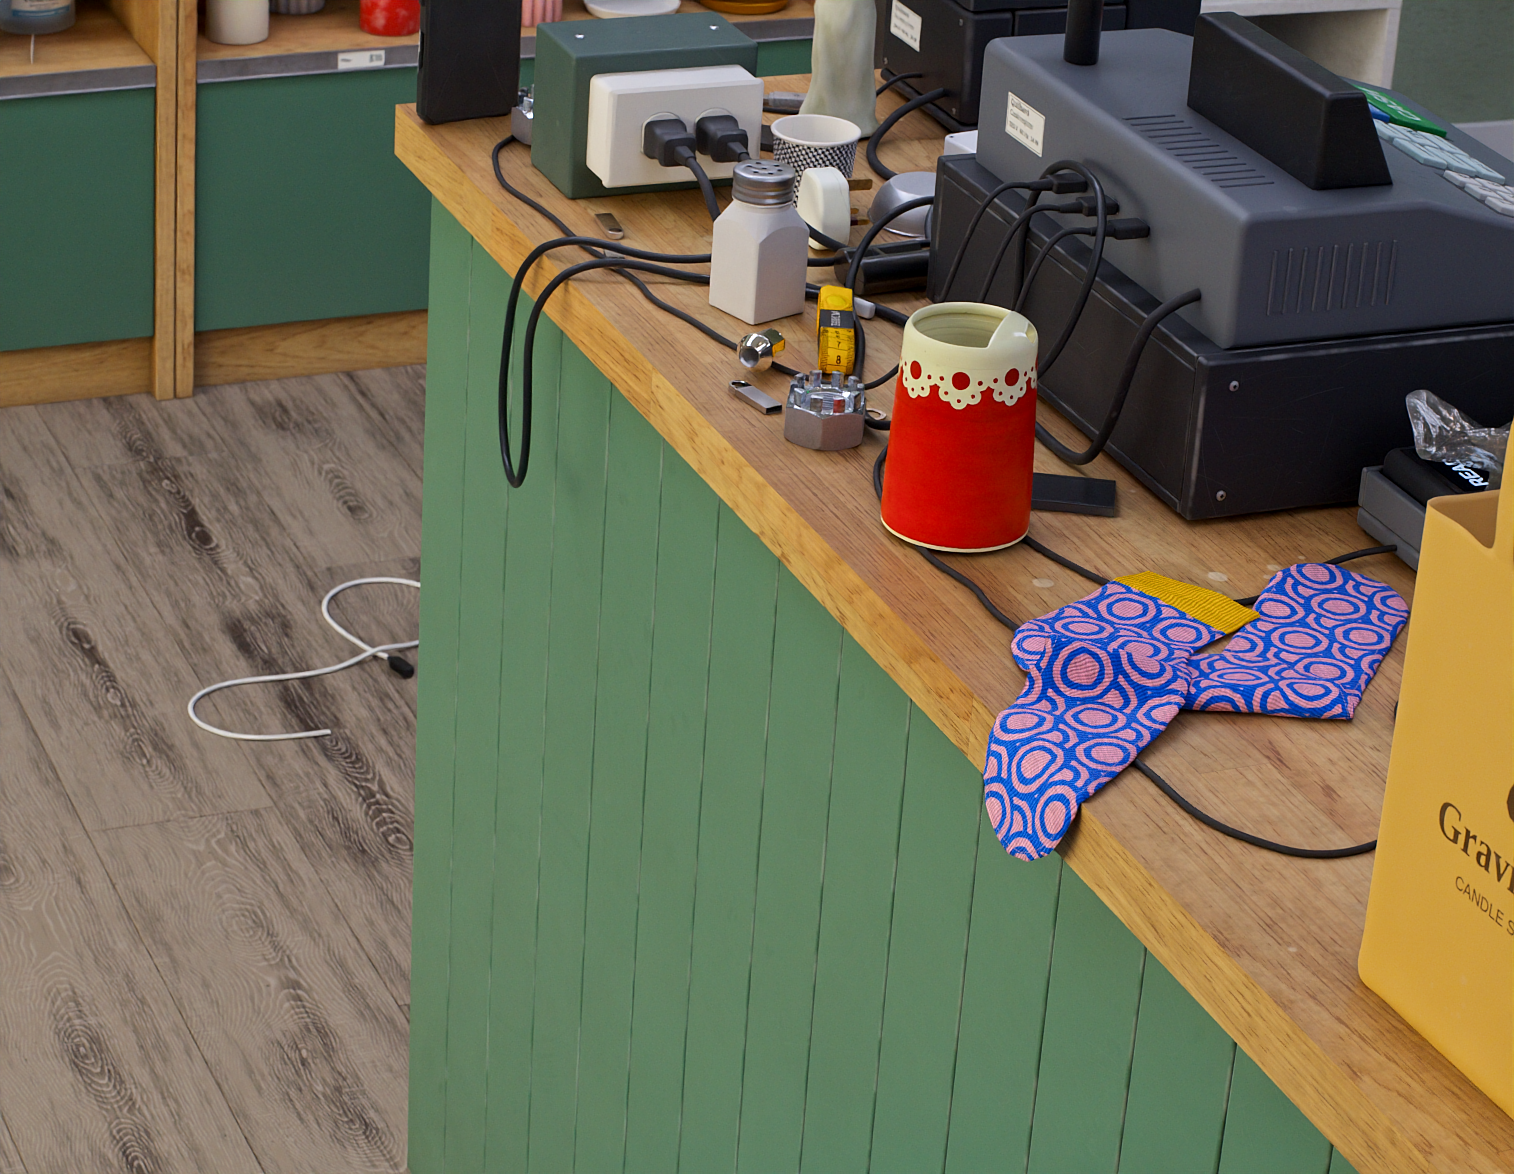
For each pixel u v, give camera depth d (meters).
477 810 2.936
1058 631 2.101
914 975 2.215
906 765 2.193
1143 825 1.923
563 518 2.678
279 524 4.363
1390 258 2.235
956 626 2.112
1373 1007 1.778
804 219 2.627
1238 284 2.201
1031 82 2.403
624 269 2.554
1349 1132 1.726
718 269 2.499
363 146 4.627
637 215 2.660
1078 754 1.974
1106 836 1.918
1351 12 5.177
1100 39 2.468
